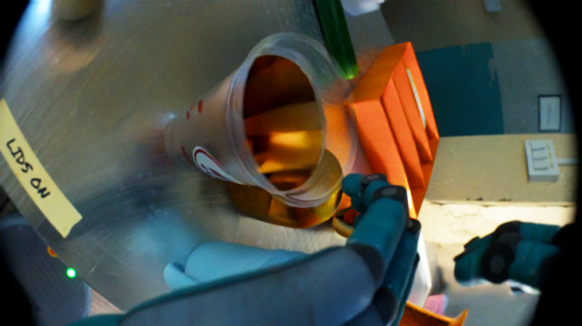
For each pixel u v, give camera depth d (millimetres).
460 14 1276
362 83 411
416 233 100
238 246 203
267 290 53
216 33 245
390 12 1598
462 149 788
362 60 441
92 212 168
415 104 484
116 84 181
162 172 212
